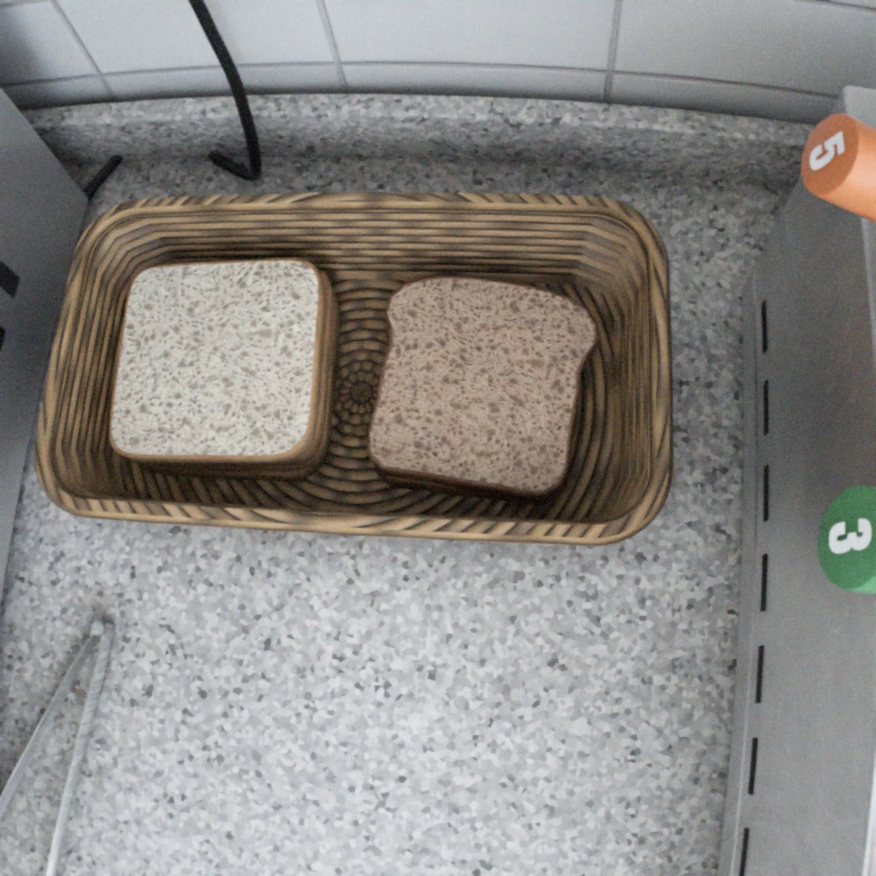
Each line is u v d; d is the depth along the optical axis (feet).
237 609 1.463
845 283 0.940
